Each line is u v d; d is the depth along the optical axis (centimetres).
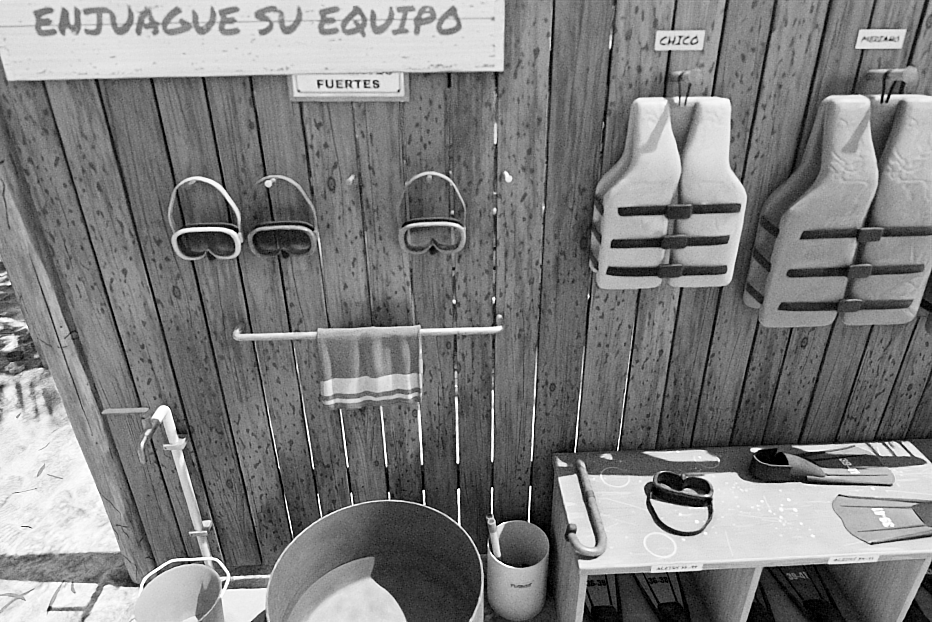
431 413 188.6
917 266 155.8
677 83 147.5
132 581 215.8
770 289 158.2
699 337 180.2
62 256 160.9
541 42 142.2
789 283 156.9
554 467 192.6
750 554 161.3
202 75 140.4
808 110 151.8
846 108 141.9
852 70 147.8
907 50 146.4
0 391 316.5
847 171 144.7
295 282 166.9
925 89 150.5
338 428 189.5
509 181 148.0
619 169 152.2
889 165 145.3
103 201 154.6
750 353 184.7
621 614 193.6
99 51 137.1
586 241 165.1
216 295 167.6
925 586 201.8
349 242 162.4
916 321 181.8
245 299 169.8
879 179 146.8
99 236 158.6
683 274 154.5
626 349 180.9
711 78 147.3
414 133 150.5
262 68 140.2
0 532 234.7
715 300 174.9
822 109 146.1
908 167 145.1
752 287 166.0
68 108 144.2
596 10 139.7
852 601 197.0
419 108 147.9
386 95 145.2
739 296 174.7
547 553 194.6
